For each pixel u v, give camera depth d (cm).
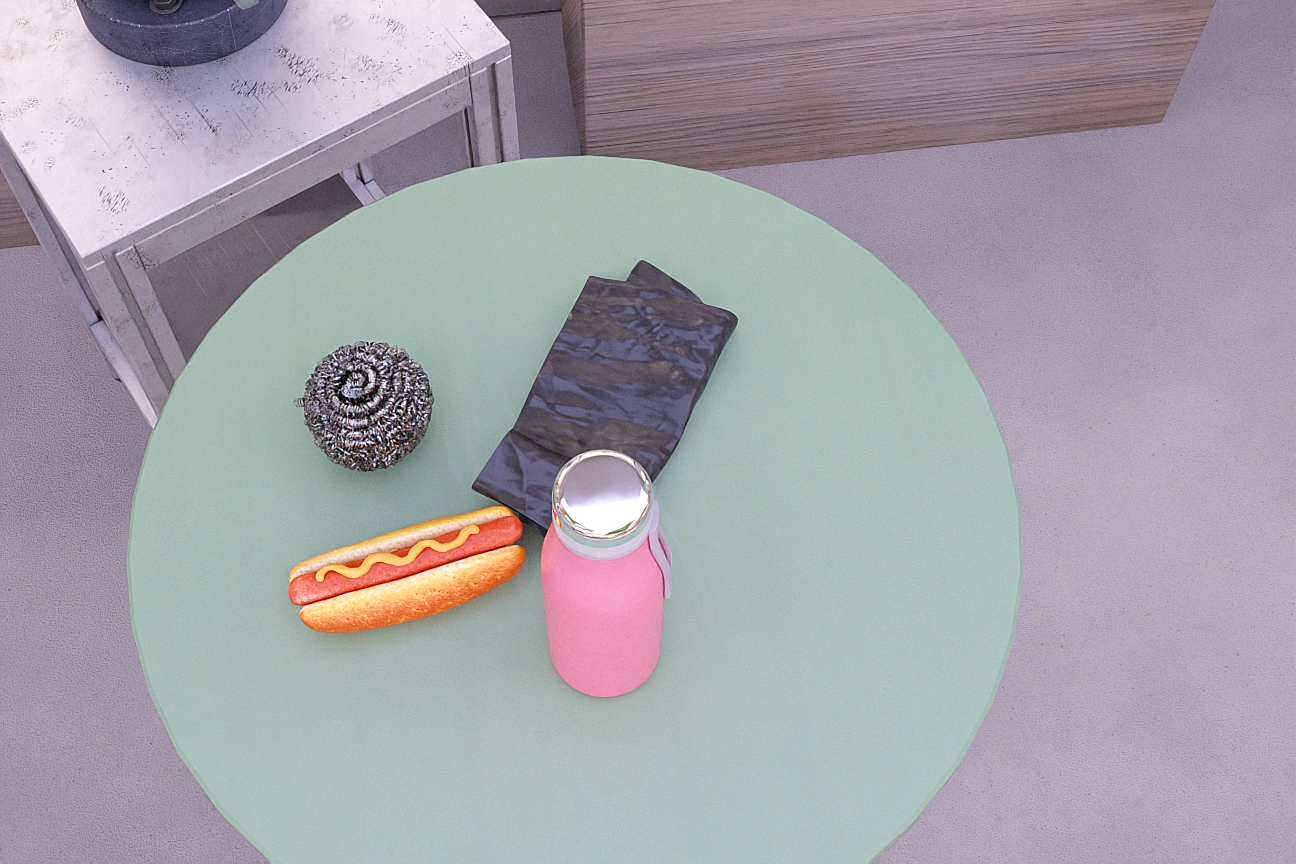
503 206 118.1
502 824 95.3
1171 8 196.2
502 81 132.3
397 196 118.4
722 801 96.2
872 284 115.1
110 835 166.4
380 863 94.0
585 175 119.7
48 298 199.7
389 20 130.0
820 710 99.1
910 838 167.5
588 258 115.9
